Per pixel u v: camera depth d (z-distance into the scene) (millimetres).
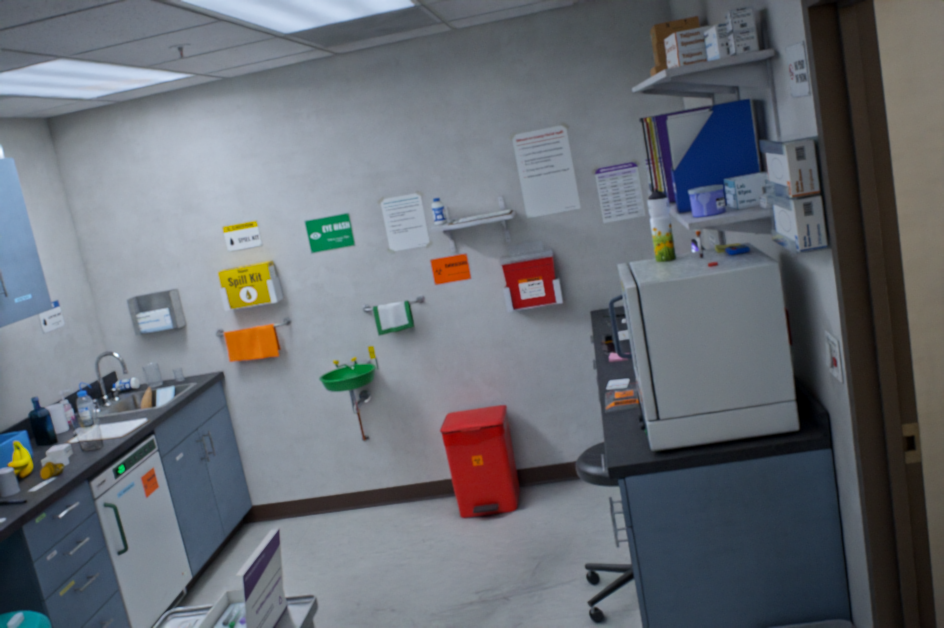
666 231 2738
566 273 4667
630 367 3503
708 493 2531
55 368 4531
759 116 2730
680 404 2520
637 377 2749
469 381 4839
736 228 2563
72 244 4864
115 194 4847
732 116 2639
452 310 4772
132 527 3836
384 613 3818
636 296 2474
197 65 3989
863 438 2150
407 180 4661
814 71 2006
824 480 2487
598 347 3905
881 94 1993
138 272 4921
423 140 4612
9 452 3706
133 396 4788
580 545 4097
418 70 4545
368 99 4601
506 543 4262
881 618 2235
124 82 4079
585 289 4673
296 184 4728
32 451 3974
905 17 2158
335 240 4762
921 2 2147
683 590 2597
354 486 5032
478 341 4790
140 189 4826
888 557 2202
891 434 2125
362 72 4577
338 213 4735
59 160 4843
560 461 4872
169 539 4126
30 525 3185
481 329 4775
